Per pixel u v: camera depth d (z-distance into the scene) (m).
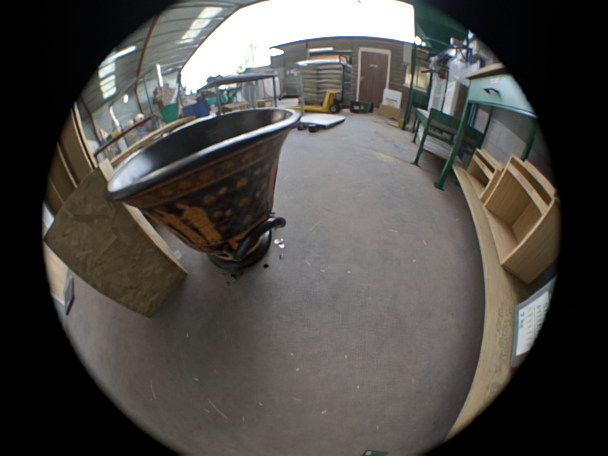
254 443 0.148
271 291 0.507
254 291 0.506
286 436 0.179
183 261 0.579
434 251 0.569
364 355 0.352
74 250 0.115
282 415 0.235
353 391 0.279
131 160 0.278
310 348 0.382
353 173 0.984
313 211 0.753
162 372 0.260
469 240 0.585
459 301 0.399
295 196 0.832
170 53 4.194
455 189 0.911
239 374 0.319
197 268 0.560
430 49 0.781
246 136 0.186
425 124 0.871
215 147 0.167
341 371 0.327
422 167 1.111
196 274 0.542
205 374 0.300
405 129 2.118
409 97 1.596
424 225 0.672
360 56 2.940
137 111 6.764
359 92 3.951
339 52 4.889
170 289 0.471
